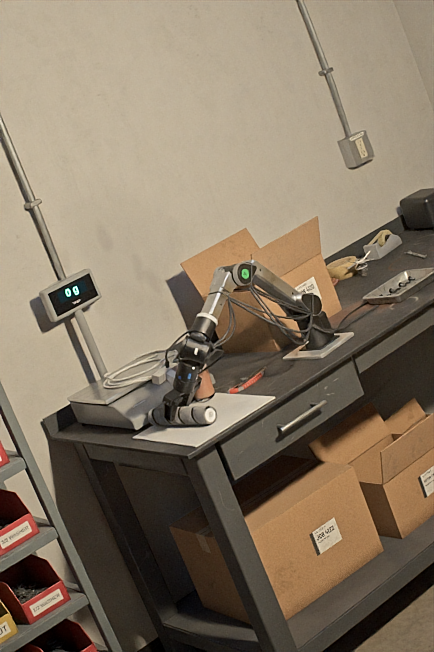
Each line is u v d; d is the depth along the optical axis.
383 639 3.508
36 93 3.740
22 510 3.338
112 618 3.770
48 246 3.703
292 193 4.258
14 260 3.667
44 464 3.678
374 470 3.930
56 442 3.705
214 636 3.508
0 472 3.243
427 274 3.762
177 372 3.212
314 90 4.343
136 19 3.953
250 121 4.178
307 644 3.275
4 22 3.694
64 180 3.775
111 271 3.847
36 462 3.664
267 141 4.213
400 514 3.652
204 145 4.068
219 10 4.137
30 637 3.256
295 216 4.259
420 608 3.598
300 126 4.297
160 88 3.987
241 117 4.159
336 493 3.542
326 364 3.335
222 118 4.115
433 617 3.517
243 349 3.754
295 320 3.487
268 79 4.233
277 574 3.428
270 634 3.208
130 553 3.675
